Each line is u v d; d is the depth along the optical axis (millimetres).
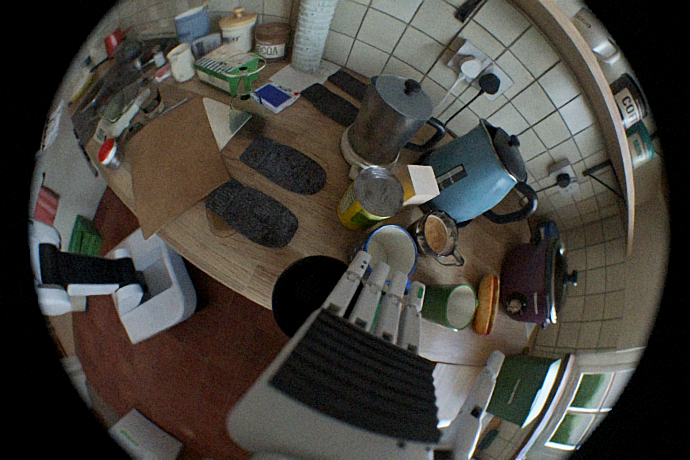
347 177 370
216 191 283
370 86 238
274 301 167
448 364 336
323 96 398
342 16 304
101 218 701
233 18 265
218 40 323
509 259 425
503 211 507
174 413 541
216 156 297
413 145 339
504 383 316
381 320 125
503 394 292
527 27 132
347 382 59
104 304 567
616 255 218
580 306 327
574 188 345
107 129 182
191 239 262
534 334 460
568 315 367
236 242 286
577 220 442
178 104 292
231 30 281
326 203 346
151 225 235
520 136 386
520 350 419
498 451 205
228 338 922
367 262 172
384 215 258
